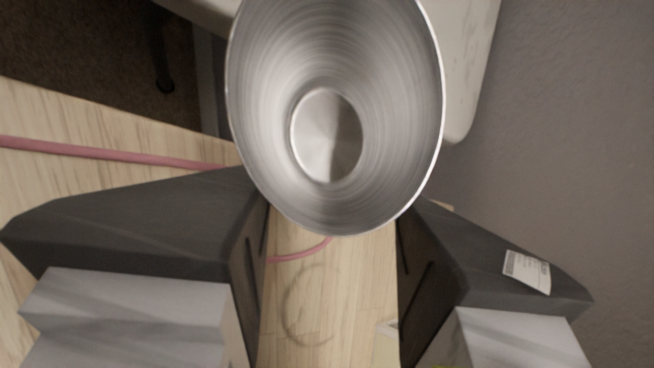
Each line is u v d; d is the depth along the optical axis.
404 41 0.059
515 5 0.258
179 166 0.145
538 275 0.054
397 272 0.084
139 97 0.623
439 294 0.057
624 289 0.251
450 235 0.063
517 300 0.051
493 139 0.293
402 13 0.053
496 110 0.286
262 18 0.053
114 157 0.128
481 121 0.297
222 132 0.663
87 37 0.548
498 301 0.050
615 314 0.258
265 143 0.075
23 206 0.119
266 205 0.079
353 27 0.064
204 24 0.158
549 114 0.259
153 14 0.372
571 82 0.245
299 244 0.211
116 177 0.134
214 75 0.630
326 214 0.080
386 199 0.077
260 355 0.225
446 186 0.337
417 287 0.069
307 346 0.255
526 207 0.287
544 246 0.284
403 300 0.077
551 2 0.242
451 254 0.055
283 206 0.067
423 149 0.067
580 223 0.261
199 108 0.697
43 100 0.112
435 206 0.080
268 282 0.206
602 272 0.258
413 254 0.074
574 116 0.248
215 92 0.642
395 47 0.062
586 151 0.248
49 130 0.116
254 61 0.059
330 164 0.104
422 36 0.054
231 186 0.062
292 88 0.086
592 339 0.274
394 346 0.298
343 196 0.096
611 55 0.226
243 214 0.052
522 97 0.270
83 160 0.125
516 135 0.279
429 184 0.351
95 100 0.584
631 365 0.259
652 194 0.227
